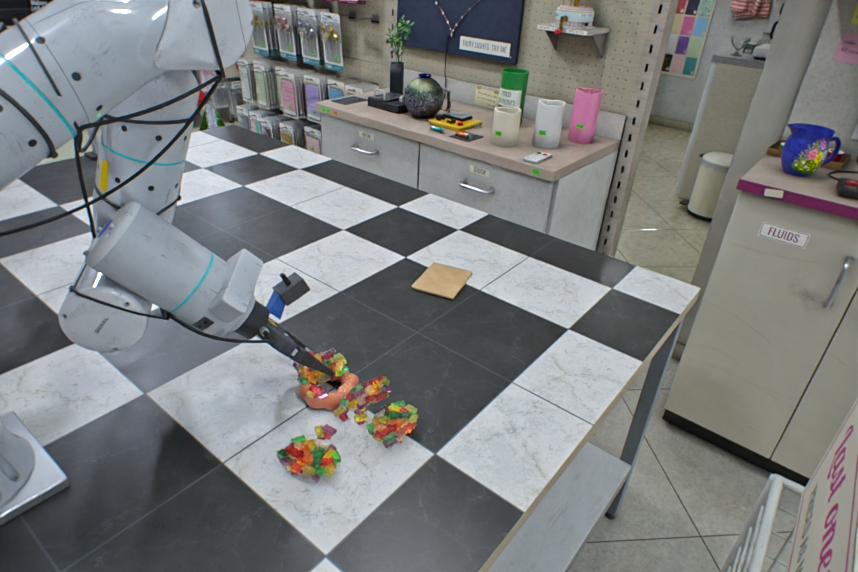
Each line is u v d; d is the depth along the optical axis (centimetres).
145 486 72.6
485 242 137.7
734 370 166.8
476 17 185.2
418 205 155.4
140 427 81.2
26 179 158.3
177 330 101.4
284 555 65.4
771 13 455.7
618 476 144.6
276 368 93.7
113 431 80.3
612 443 185.1
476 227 144.9
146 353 95.5
